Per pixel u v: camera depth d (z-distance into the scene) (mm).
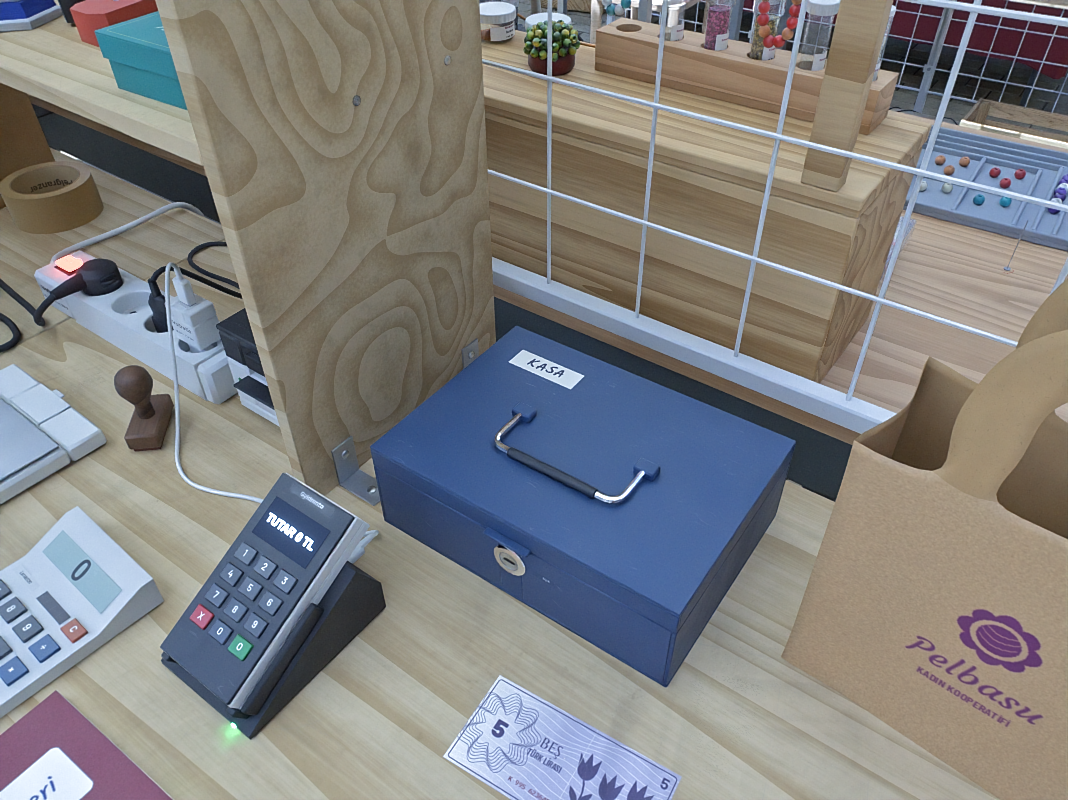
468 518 572
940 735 499
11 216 1000
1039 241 950
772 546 629
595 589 527
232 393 761
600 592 525
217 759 511
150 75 509
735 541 548
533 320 959
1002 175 1067
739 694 539
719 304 752
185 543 638
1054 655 417
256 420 742
